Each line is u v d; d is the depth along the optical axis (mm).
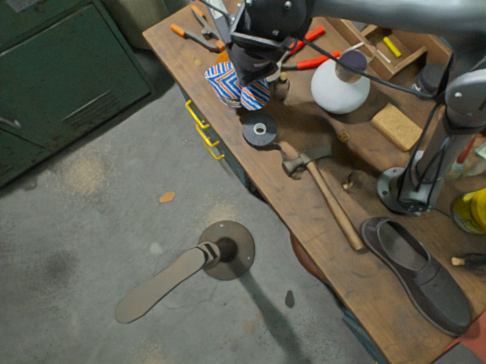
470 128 349
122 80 1195
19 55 861
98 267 1267
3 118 962
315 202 702
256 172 720
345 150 731
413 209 592
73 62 987
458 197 688
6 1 736
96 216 1318
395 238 651
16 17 777
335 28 807
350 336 1195
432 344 629
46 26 844
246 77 516
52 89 1024
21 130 1089
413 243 631
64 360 1187
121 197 1337
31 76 937
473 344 625
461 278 659
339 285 658
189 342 1196
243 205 1322
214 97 768
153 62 1496
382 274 663
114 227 1306
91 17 898
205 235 1276
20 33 814
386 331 636
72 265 1270
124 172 1364
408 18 259
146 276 1257
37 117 1085
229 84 625
